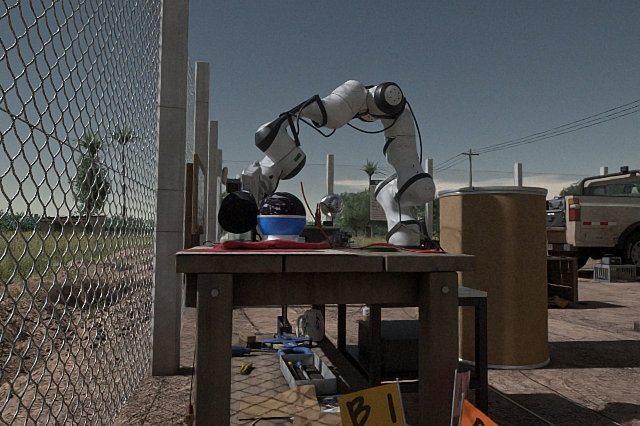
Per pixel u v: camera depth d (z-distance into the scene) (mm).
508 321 2235
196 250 784
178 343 2125
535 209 2299
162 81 2129
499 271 2254
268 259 714
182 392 1856
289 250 831
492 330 2248
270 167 1436
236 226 1254
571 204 7009
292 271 725
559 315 3775
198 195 1107
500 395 1860
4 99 740
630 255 7115
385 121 1594
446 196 2474
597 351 2594
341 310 1762
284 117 1416
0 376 742
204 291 691
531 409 1712
